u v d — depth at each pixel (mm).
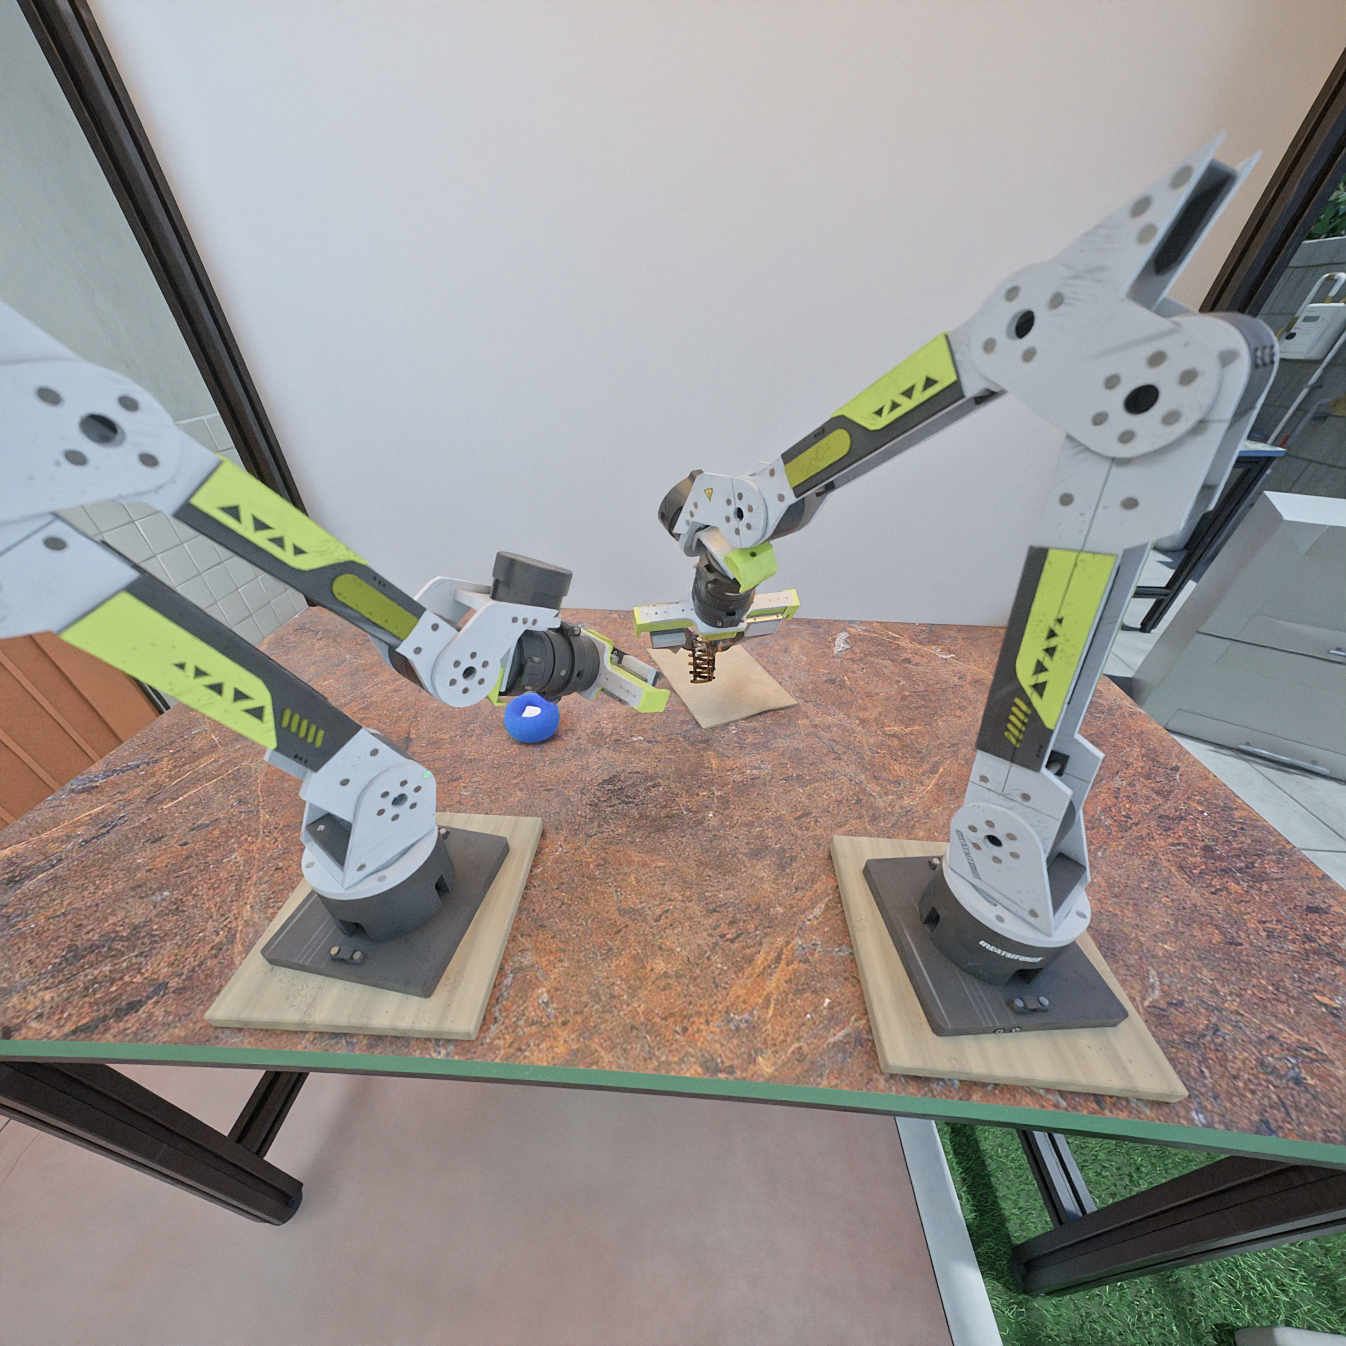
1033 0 524
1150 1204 642
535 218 632
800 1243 897
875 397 309
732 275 653
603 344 703
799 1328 828
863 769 629
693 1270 870
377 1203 927
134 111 603
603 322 688
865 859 507
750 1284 861
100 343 1174
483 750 644
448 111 586
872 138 579
